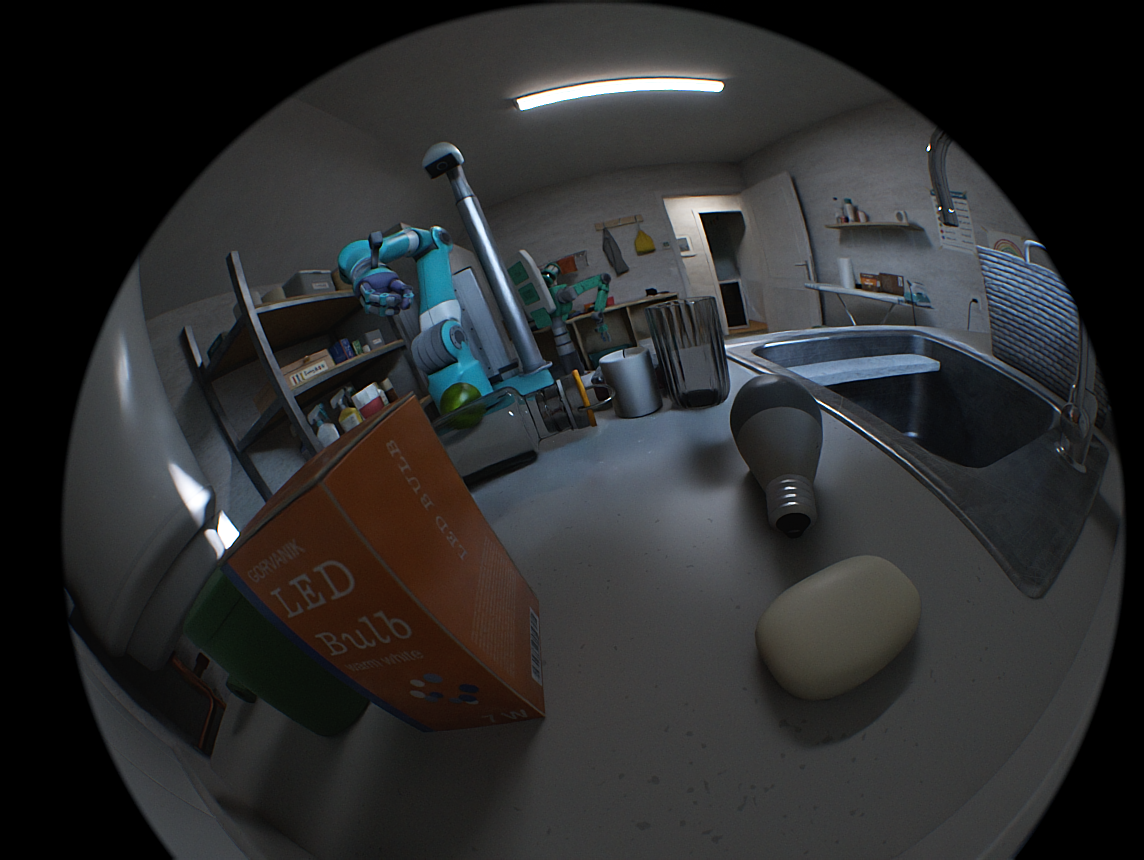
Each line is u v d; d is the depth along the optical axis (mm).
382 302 312
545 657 145
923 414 428
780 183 1423
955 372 299
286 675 106
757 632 112
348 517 58
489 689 103
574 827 84
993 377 209
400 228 949
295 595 67
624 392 295
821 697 84
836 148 677
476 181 1485
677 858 67
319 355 802
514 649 121
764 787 77
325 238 824
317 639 79
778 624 105
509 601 134
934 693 67
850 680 81
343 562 63
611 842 77
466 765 111
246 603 90
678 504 197
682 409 298
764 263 2518
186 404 414
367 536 63
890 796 52
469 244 2372
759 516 168
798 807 66
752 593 136
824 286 1554
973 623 73
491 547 135
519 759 110
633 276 2769
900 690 77
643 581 162
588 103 733
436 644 84
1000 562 77
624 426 304
